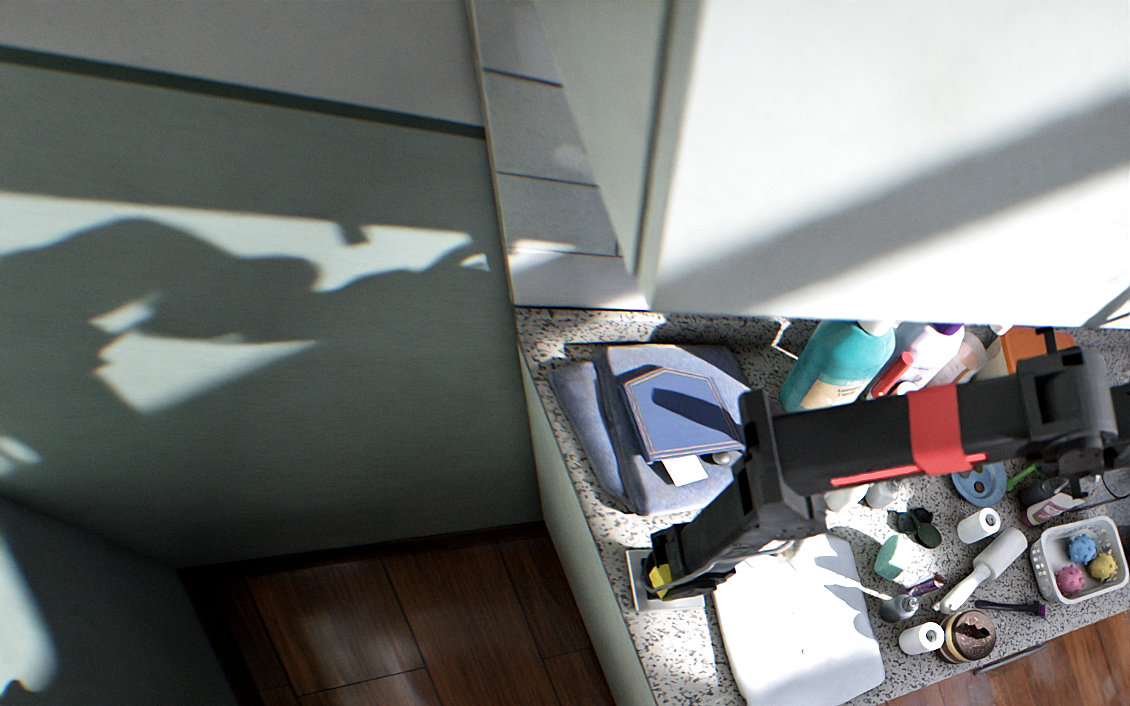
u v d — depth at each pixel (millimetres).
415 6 406
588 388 756
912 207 297
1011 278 392
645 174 256
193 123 432
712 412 814
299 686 1217
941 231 322
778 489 436
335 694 1245
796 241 296
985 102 249
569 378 749
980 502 1089
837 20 198
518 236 597
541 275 656
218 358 648
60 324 553
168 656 968
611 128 268
